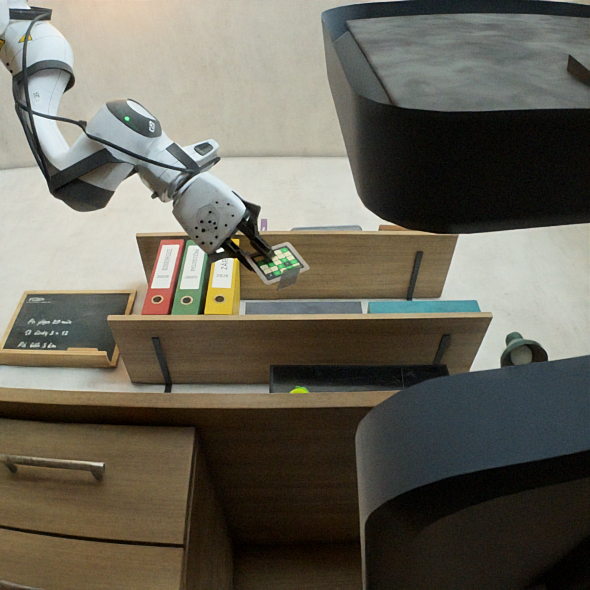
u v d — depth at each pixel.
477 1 0.522
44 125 0.697
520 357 1.146
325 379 1.281
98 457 0.610
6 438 0.619
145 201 2.157
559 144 0.236
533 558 0.290
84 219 2.060
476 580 0.321
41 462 0.558
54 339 1.550
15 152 2.348
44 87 0.691
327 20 0.513
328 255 1.581
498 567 0.296
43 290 1.711
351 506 0.889
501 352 1.554
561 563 0.294
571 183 0.251
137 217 2.067
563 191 0.255
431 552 0.248
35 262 1.850
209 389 1.442
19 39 0.662
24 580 0.478
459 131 0.235
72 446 0.619
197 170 0.753
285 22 1.976
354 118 0.283
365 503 0.214
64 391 0.638
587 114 0.224
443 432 0.193
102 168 0.665
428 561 0.263
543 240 2.002
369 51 0.390
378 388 1.264
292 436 0.685
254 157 2.448
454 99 0.281
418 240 1.544
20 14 0.660
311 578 0.993
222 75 2.142
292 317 1.264
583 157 0.241
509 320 1.659
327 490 0.829
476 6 0.526
